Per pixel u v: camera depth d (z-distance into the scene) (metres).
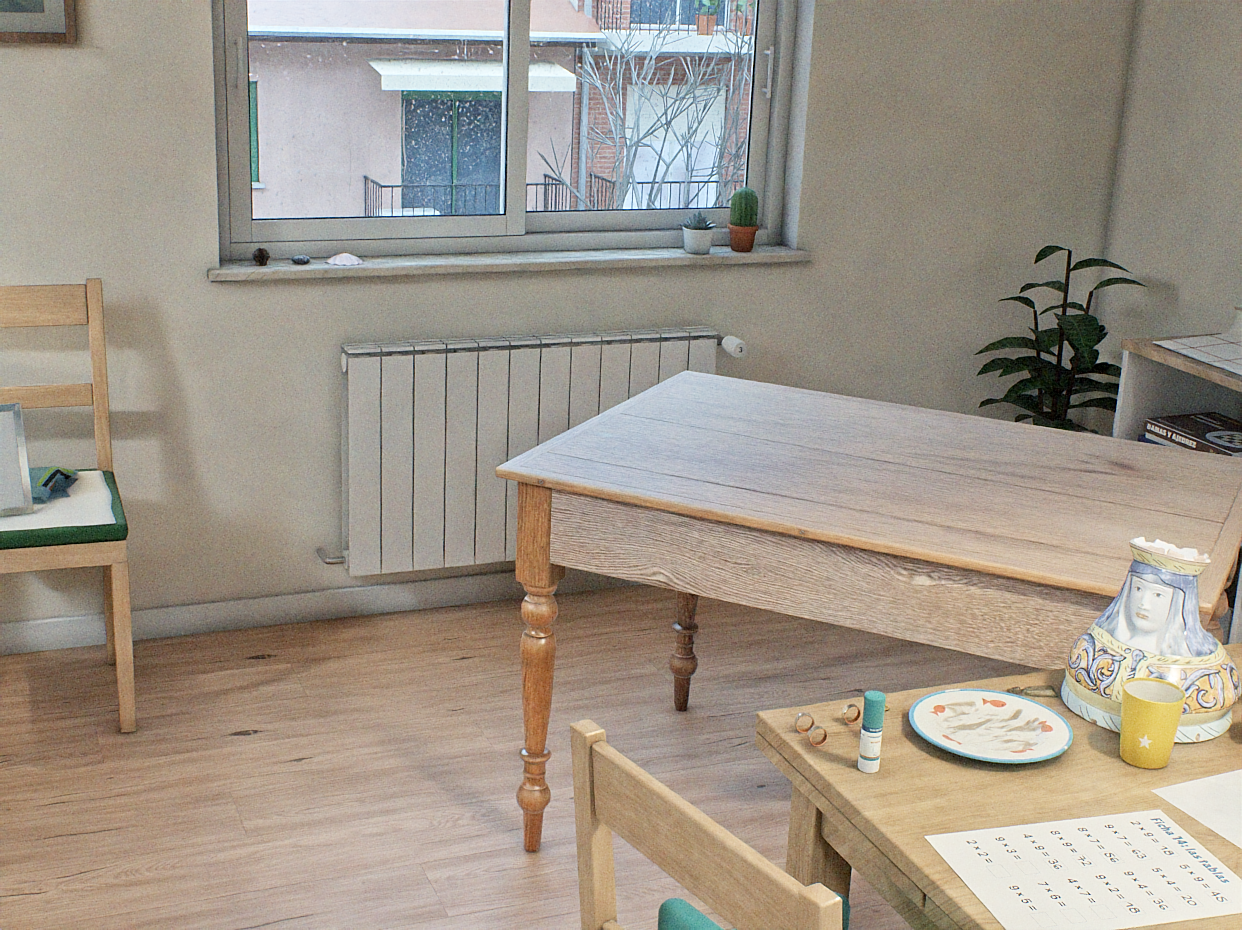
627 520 2.945
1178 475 3.130
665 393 3.525
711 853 1.599
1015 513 2.879
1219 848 1.881
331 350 4.091
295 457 4.137
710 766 3.617
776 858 3.269
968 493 2.973
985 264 4.731
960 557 2.667
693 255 4.351
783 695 3.971
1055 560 2.667
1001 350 4.839
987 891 1.772
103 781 3.443
